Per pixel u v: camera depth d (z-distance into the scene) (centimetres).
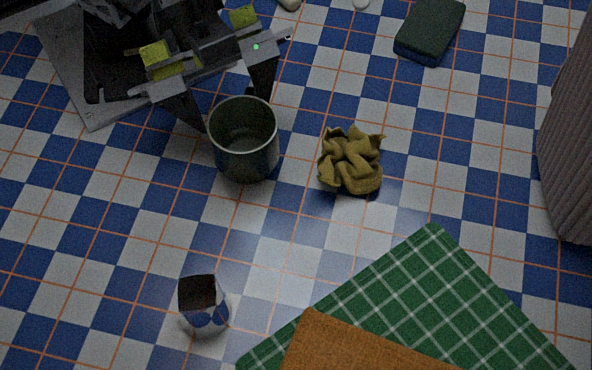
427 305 71.2
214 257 74.8
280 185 79.5
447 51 90.2
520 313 70.6
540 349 68.5
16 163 81.7
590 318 70.4
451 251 74.4
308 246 75.3
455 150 81.8
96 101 84.6
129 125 84.5
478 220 76.7
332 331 68.1
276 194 78.9
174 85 72.8
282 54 90.3
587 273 73.1
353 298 71.7
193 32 67.2
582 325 70.0
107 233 76.5
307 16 94.0
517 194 78.4
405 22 89.3
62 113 85.7
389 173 80.2
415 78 87.8
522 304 71.3
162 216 77.6
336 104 85.8
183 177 80.3
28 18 95.0
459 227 76.3
